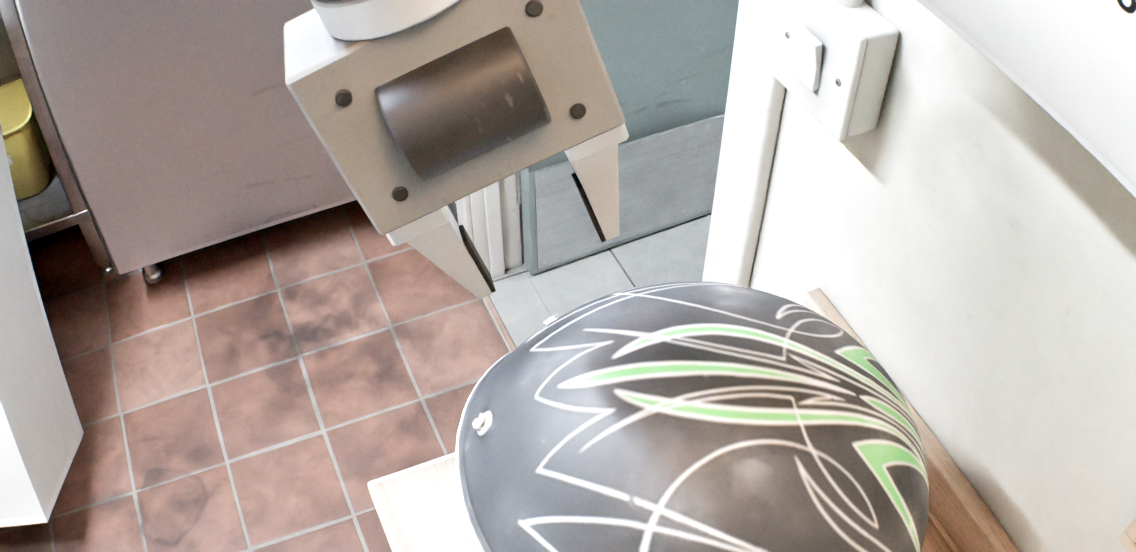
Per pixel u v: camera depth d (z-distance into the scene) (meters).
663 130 2.010
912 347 0.703
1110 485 0.522
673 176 2.123
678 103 1.975
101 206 1.812
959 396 0.662
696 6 1.812
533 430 0.479
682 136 2.047
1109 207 0.472
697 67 1.927
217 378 1.951
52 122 1.816
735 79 0.801
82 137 1.686
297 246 2.216
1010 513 0.633
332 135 0.339
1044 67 0.337
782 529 0.443
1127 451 0.501
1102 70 0.307
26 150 1.943
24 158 1.953
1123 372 0.492
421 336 2.030
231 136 1.846
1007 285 0.579
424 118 0.327
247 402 1.913
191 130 1.794
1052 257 0.531
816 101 0.660
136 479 1.775
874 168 0.683
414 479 0.731
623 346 0.486
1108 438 0.517
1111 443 0.515
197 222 1.951
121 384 1.936
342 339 2.026
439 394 1.932
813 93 0.660
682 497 0.442
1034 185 0.528
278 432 1.864
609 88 0.357
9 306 1.548
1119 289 0.481
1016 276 0.568
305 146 1.942
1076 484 0.555
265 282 2.140
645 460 0.449
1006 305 0.585
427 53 0.329
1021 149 0.530
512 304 2.093
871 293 0.736
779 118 0.781
